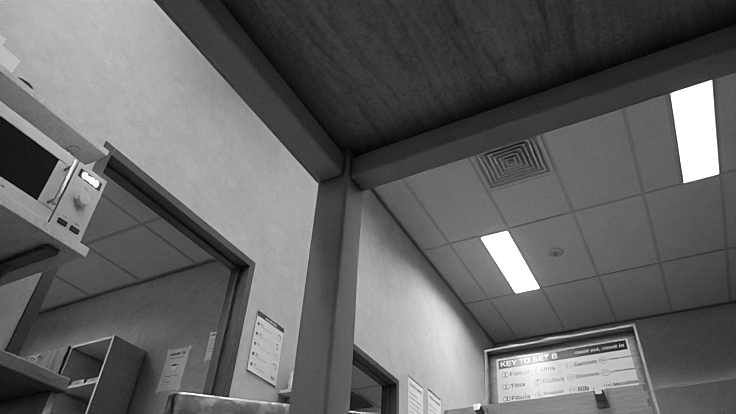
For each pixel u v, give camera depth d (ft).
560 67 1.797
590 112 1.756
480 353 21.556
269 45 1.777
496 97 1.903
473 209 16.713
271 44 1.773
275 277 10.714
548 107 1.765
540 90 1.872
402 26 1.703
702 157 14.591
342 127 2.041
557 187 15.782
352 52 1.784
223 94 10.811
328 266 1.803
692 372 19.564
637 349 6.608
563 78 1.830
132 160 8.258
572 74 1.816
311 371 1.592
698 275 19.001
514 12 1.651
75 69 7.769
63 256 5.443
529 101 1.821
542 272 19.253
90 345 12.850
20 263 5.465
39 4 7.523
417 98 1.921
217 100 10.581
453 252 18.528
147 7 9.495
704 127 13.783
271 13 1.687
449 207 16.685
